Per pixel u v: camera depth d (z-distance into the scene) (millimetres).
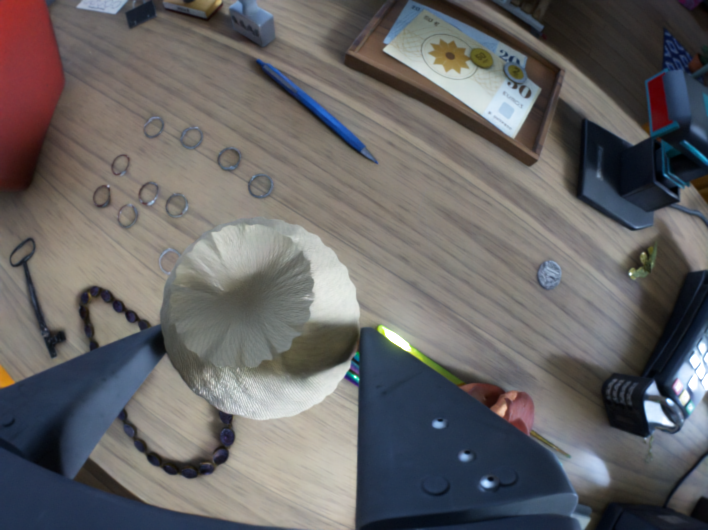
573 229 319
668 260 332
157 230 280
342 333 117
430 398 82
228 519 258
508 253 308
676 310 315
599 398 304
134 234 277
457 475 57
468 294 301
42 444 57
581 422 300
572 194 323
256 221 121
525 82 321
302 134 301
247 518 260
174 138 289
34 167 265
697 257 340
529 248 311
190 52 300
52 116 278
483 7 341
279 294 113
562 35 1460
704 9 1884
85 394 79
